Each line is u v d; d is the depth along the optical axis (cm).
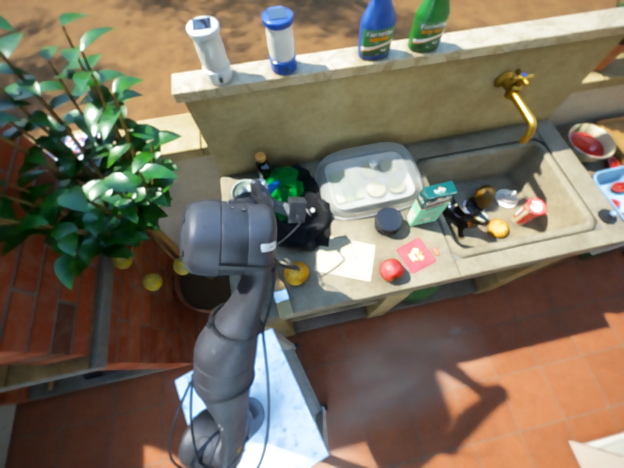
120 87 54.9
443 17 67.6
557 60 88.5
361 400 150.2
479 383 153.0
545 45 79.5
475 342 161.3
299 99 81.3
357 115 91.3
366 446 142.1
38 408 149.7
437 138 110.6
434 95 90.6
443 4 65.5
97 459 140.7
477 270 89.2
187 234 31.0
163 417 147.7
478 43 76.1
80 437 144.4
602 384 152.4
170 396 151.5
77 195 47.7
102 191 55.4
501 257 90.8
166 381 154.4
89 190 55.3
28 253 72.9
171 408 149.3
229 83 70.5
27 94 61.9
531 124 83.0
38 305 72.8
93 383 146.2
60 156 69.1
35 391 144.9
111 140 68.7
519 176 119.4
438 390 151.8
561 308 168.5
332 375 155.0
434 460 139.7
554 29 78.2
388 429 144.9
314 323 159.3
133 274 116.3
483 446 141.8
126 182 54.7
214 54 63.7
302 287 87.4
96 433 145.1
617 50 100.4
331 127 93.6
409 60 74.7
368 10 64.7
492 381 153.3
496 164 115.7
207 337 40.4
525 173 116.4
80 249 61.0
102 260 99.0
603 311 167.7
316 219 95.8
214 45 62.4
